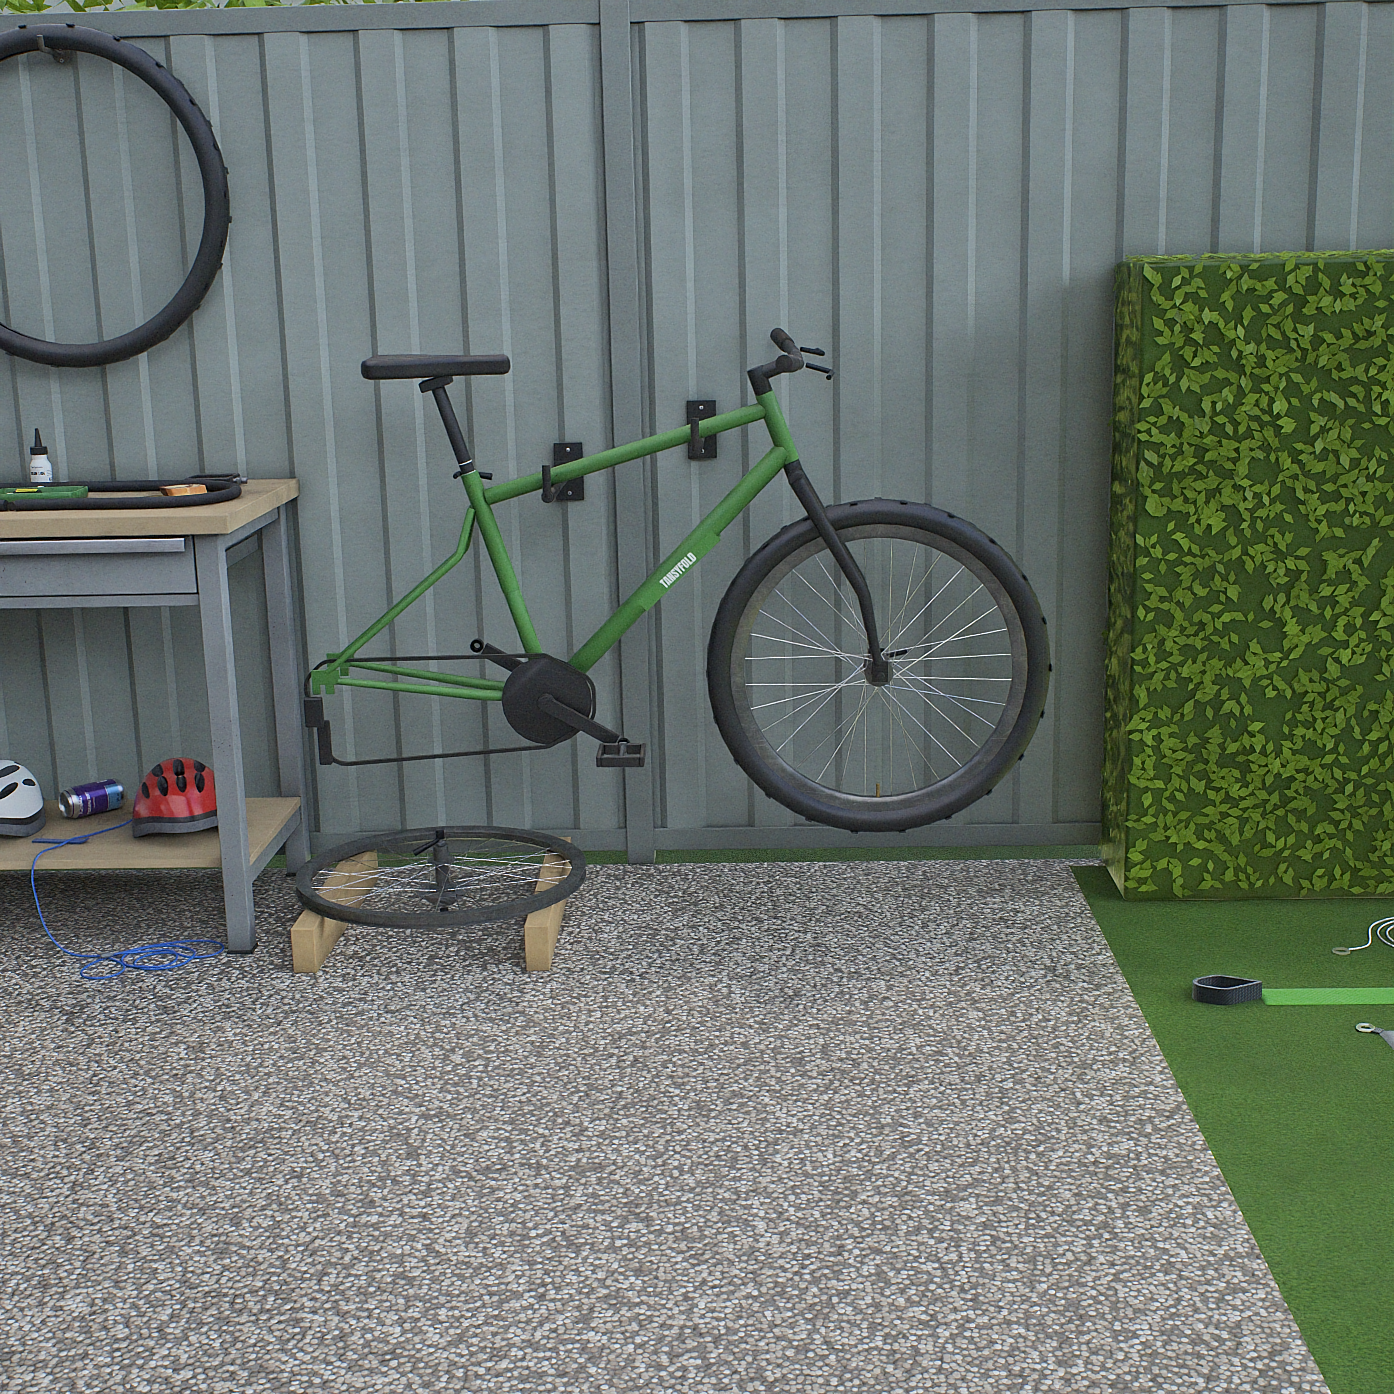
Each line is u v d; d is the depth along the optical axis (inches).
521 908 144.33
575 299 155.94
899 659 162.25
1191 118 151.45
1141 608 148.62
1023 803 164.42
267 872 166.90
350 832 167.07
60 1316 97.49
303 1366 92.59
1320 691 149.41
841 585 160.61
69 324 158.14
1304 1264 99.54
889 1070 124.03
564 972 142.18
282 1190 110.07
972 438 157.74
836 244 154.38
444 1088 122.96
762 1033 130.33
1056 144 151.91
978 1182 109.03
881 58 151.20
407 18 151.31
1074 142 152.17
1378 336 143.12
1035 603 145.90
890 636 161.82
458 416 158.80
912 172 153.11
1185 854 153.19
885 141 152.64
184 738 165.99
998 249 154.26
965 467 158.00
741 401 157.69
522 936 149.84
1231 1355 91.63
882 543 160.03
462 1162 112.92
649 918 153.17
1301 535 147.05
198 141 150.63
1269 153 151.86
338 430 159.40
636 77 152.16
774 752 149.91
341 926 150.87
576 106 152.48
